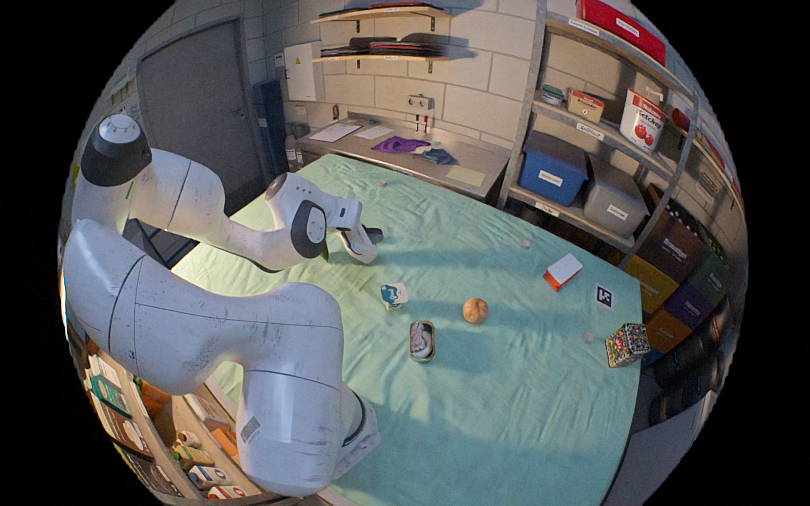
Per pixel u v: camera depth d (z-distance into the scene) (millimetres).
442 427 487
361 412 384
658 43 215
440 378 568
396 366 587
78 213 76
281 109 1969
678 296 801
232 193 2239
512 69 986
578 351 594
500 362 591
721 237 579
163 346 121
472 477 399
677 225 663
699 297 680
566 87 891
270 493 557
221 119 1718
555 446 424
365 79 1455
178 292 151
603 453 373
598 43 572
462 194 1106
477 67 1075
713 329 630
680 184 733
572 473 360
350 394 338
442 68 1175
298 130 1926
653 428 726
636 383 491
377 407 517
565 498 311
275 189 438
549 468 386
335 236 873
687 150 407
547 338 630
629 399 462
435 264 802
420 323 642
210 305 173
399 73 1321
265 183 2562
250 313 200
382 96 1497
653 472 391
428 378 568
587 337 607
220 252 812
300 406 189
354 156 1290
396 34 1123
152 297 125
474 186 1100
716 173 453
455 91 1244
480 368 583
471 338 639
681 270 734
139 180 170
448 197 1040
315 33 1305
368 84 1475
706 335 702
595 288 743
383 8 814
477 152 1350
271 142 2101
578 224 935
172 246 1724
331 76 1548
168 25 512
